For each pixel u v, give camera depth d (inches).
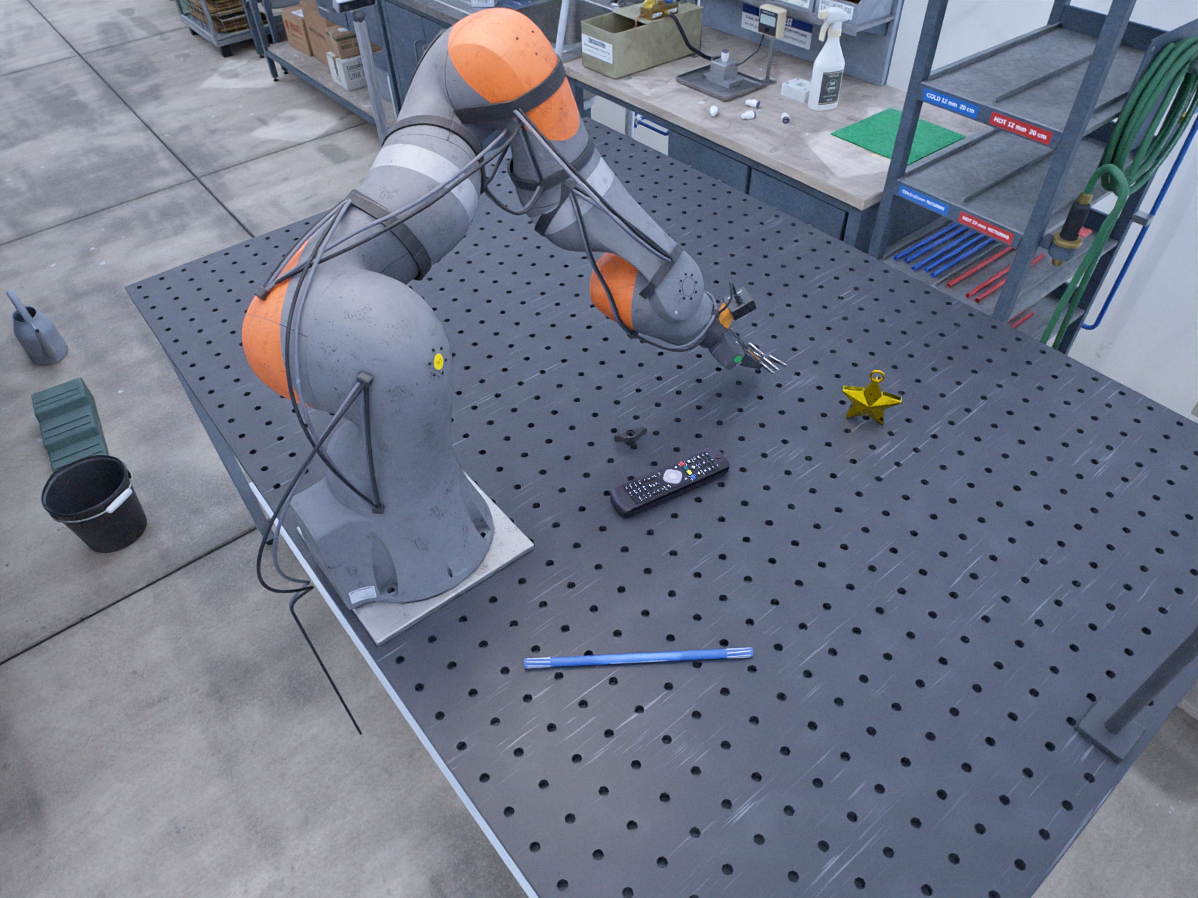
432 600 43.16
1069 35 72.24
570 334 60.22
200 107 185.05
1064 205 66.64
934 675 39.68
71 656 81.95
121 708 77.69
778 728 38.01
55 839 68.82
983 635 41.17
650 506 47.62
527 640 41.81
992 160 73.17
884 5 85.00
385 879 66.17
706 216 72.05
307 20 175.45
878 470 49.58
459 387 56.27
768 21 87.74
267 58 190.56
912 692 39.08
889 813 35.03
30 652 82.38
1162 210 87.24
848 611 42.47
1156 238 89.08
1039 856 33.49
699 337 49.43
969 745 37.08
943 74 65.56
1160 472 48.76
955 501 47.81
